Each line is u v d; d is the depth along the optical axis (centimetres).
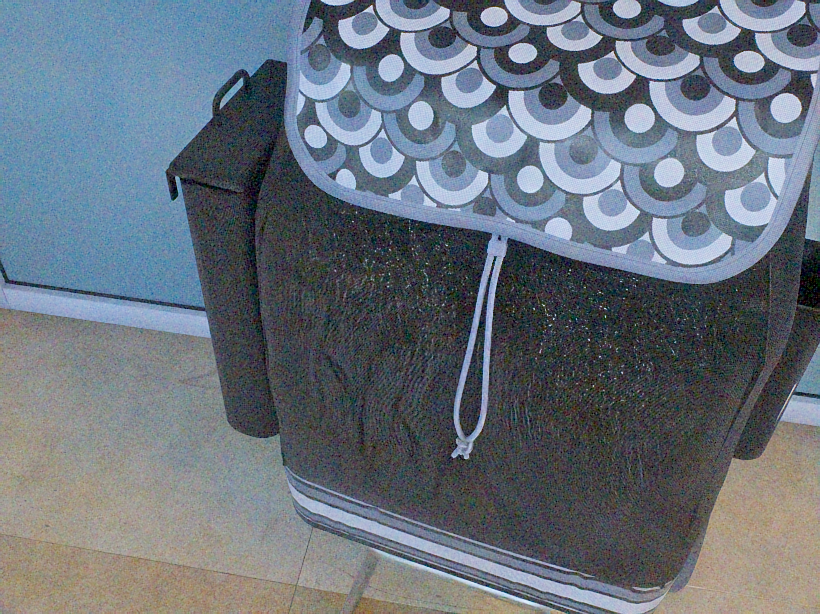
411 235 60.3
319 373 68.5
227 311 73.9
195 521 113.0
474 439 66.9
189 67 103.8
